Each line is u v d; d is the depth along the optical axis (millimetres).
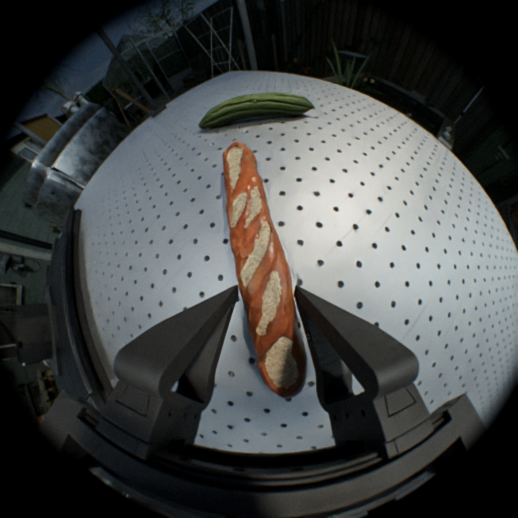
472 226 77
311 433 72
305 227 114
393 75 527
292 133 143
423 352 71
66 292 123
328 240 108
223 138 160
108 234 164
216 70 1589
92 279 153
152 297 123
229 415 87
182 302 117
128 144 250
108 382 106
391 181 110
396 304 87
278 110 139
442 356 63
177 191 149
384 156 117
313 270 105
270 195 126
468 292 68
